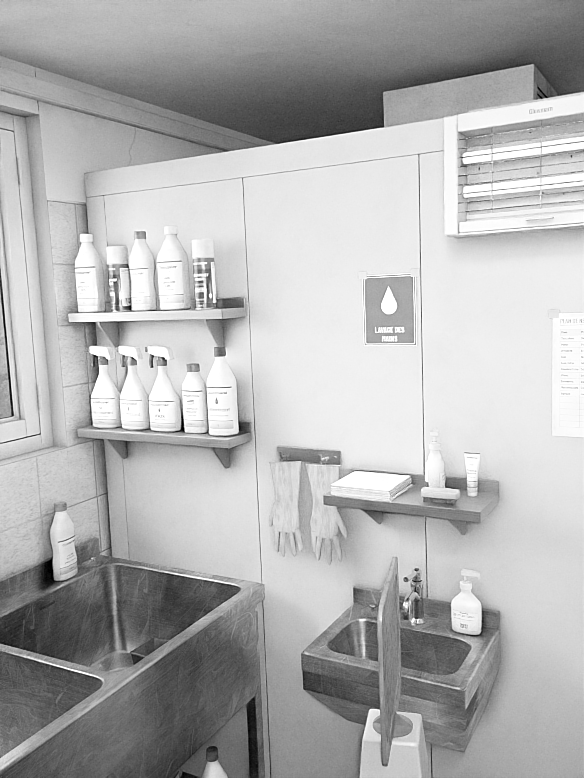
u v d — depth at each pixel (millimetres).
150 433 2316
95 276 2365
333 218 2060
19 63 2265
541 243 1807
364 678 1804
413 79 2618
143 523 2542
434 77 2606
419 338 1985
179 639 1923
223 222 2235
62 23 1973
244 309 2228
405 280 1981
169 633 2417
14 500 2279
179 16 1950
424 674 1756
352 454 2125
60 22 1966
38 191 2376
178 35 2088
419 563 2068
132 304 2319
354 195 2022
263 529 2306
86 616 2411
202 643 1988
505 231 1750
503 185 1767
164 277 2223
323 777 2315
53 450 2418
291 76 2515
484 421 1929
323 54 2298
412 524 2063
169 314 2214
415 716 1292
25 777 1475
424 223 1939
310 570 2242
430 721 1736
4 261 2328
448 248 1917
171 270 2207
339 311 2087
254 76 2498
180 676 1916
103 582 2479
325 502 1975
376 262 2016
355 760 2251
